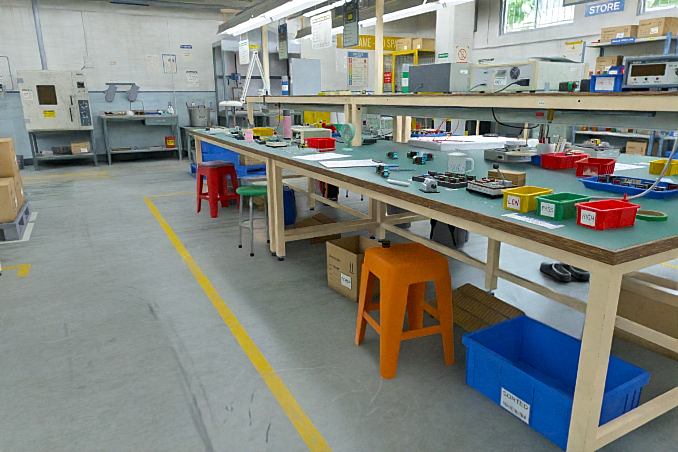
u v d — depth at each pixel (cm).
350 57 1030.1
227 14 891.1
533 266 313.1
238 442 155.5
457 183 180.4
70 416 168.7
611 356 167.5
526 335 198.4
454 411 170.0
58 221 435.0
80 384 187.5
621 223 126.2
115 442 155.9
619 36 657.0
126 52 826.7
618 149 266.4
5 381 189.8
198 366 199.5
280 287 281.4
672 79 153.8
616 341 217.4
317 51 991.8
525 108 216.2
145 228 409.9
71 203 508.7
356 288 257.0
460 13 639.2
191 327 233.3
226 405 174.2
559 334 184.5
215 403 175.4
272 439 156.8
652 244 113.6
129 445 154.5
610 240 115.2
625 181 185.5
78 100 742.4
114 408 172.9
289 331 228.7
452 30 641.3
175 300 264.4
